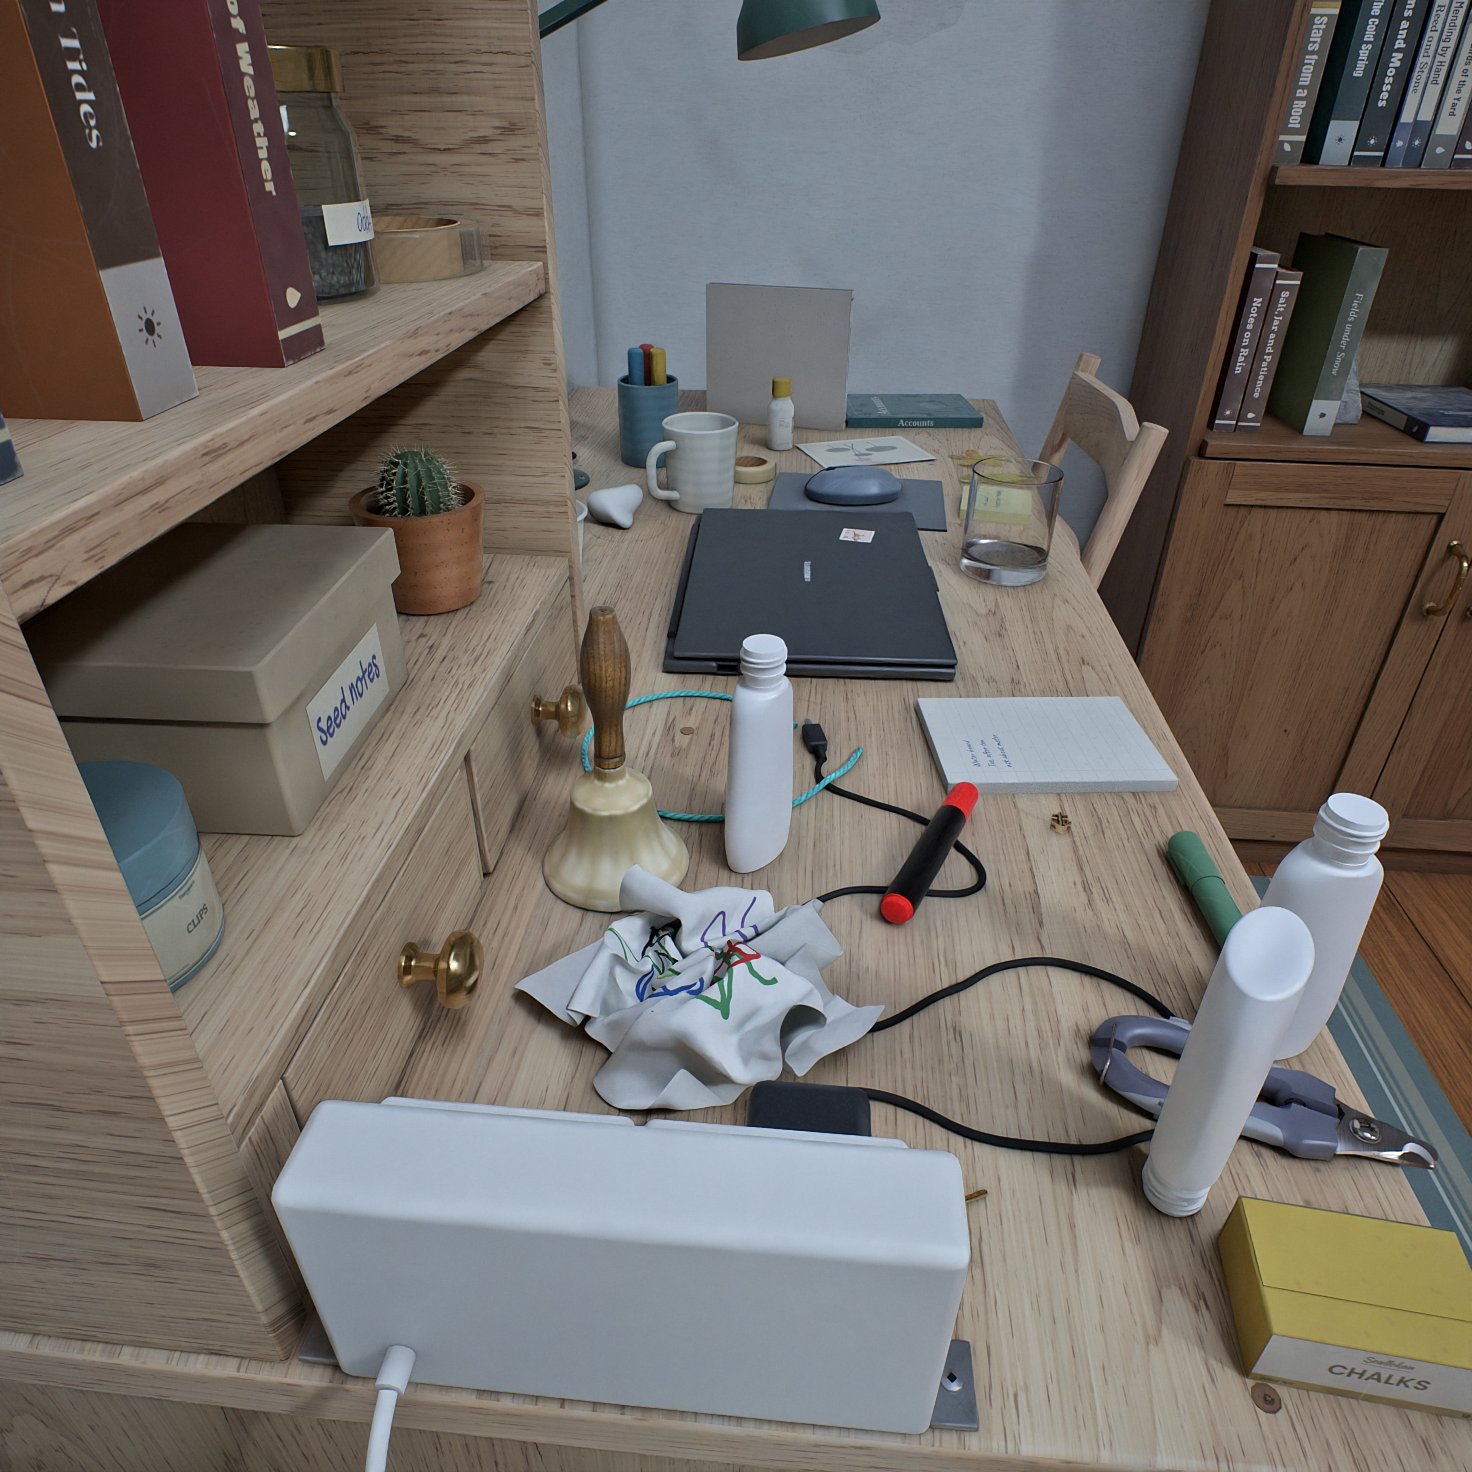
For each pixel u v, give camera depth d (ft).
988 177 4.890
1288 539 4.612
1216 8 4.355
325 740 1.447
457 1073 1.452
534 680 2.032
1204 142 4.428
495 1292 0.966
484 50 1.752
